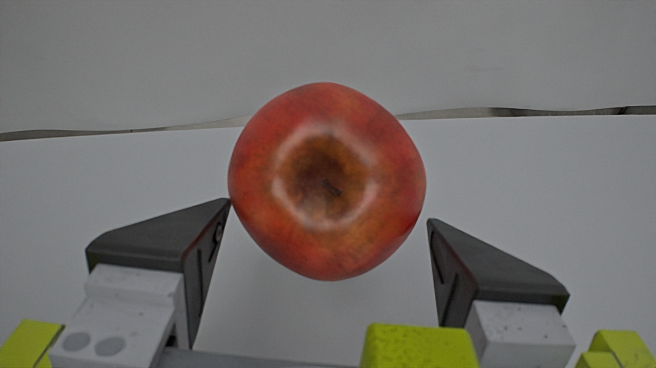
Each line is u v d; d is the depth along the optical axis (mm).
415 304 247
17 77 278
